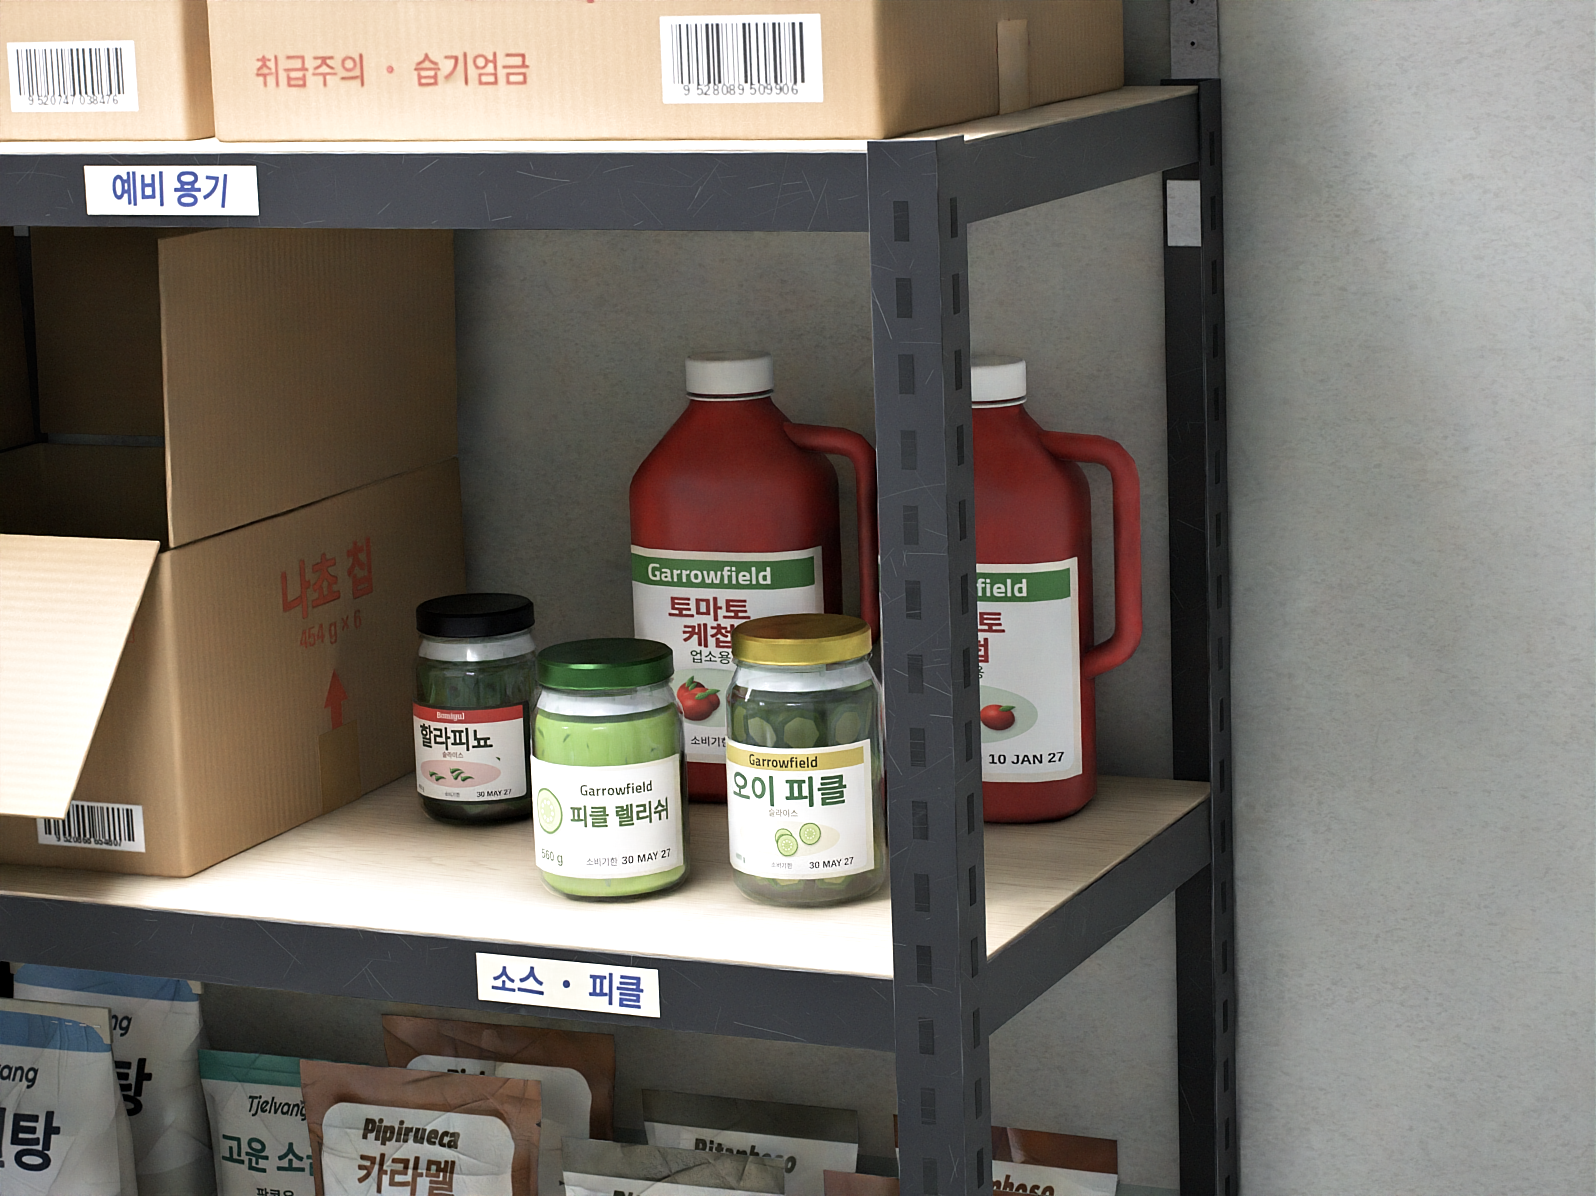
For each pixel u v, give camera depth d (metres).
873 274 1.944
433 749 2.350
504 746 2.344
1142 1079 2.475
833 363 2.472
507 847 2.304
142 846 2.264
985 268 2.417
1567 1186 2.370
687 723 2.380
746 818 2.148
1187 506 2.376
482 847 2.306
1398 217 2.303
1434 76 2.278
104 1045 2.544
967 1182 2.019
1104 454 2.283
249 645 2.309
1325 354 2.337
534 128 2.058
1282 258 2.337
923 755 1.982
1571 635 2.306
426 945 2.130
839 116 1.987
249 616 2.308
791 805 2.131
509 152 2.019
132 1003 2.664
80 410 2.654
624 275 2.521
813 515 2.352
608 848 2.162
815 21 1.982
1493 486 2.309
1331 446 2.346
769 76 1.998
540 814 2.181
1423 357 2.312
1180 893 2.425
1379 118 2.296
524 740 2.352
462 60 2.068
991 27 2.112
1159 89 2.298
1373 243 2.312
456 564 2.543
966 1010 2.007
